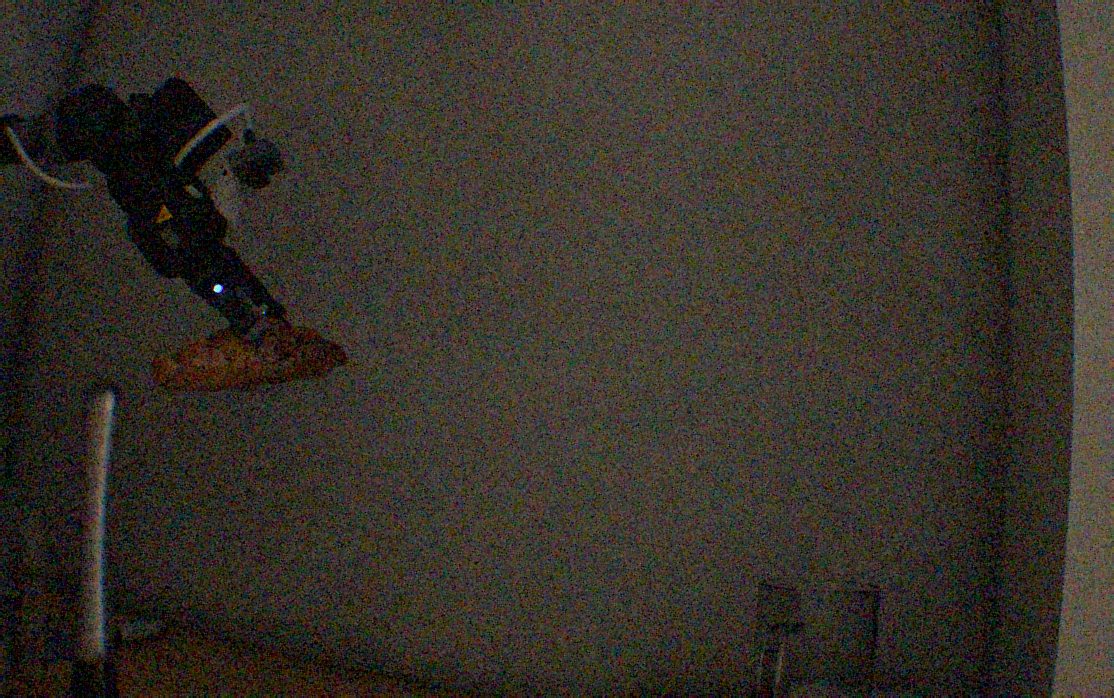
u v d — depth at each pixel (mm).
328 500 841
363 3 919
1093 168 432
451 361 832
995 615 689
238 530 860
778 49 807
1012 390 685
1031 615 499
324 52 921
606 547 776
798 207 782
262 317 622
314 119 909
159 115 679
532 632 779
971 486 718
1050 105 492
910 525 724
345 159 892
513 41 868
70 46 1016
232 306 616
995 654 659
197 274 643
